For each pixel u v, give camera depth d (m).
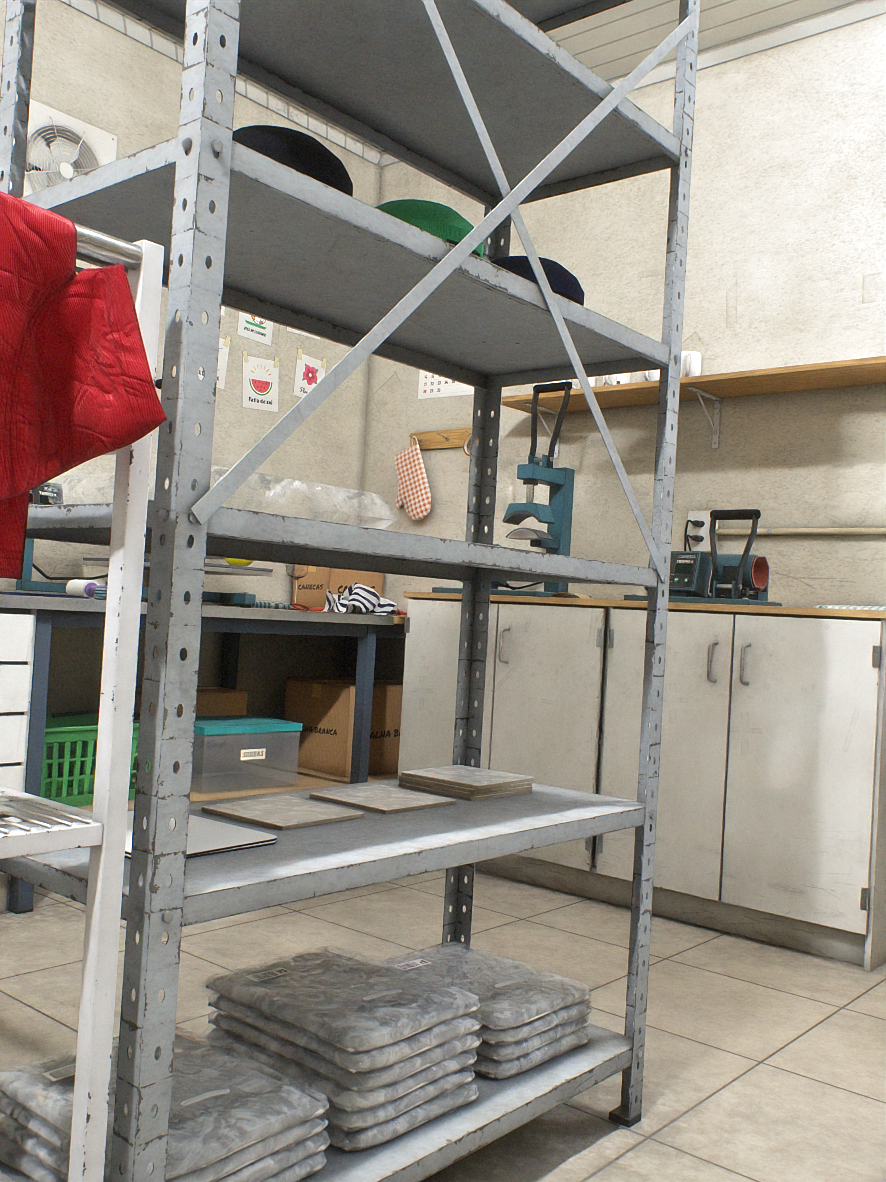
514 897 2.932
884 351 3.082
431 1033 1.349
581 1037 1.616
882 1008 2.217
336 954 1.579
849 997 2.273
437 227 1.368
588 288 3.742
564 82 1.503
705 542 3.361
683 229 1.673
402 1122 1.305
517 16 1.336
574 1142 1.568
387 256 1.306
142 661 3.620
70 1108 1.147
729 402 3.379
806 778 2.555
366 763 3.399
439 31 1.219
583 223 3.770
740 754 2.664
